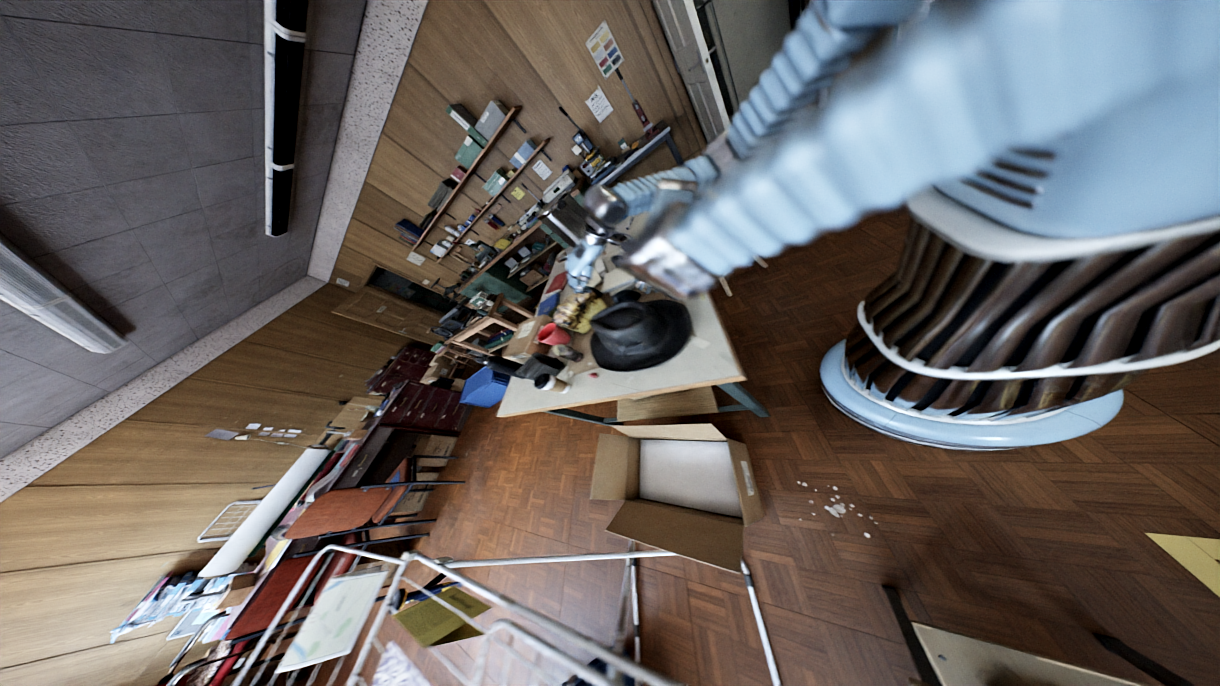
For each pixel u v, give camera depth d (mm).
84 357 2137
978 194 236
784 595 711
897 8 240
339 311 4214
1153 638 437
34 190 1209
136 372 2815
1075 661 461
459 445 2518
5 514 2182
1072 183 171
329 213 3292
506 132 2427
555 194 2648
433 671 1235
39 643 2091
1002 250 228
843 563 681
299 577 1440
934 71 82
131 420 2751
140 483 2655
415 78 2104
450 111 2131
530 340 932
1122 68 73
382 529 2465
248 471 3174
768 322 1239
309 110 2039
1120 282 231
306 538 1662
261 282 3447
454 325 2534
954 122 91
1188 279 221
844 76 112
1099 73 74
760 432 982
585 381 728
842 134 103
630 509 847
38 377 1946
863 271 1104
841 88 108
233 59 1422
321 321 4319
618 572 997
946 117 90
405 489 1791
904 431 628
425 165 2721
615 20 1796
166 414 2922
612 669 322
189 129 1508
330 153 2605
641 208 472
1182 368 558
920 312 381
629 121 2318
